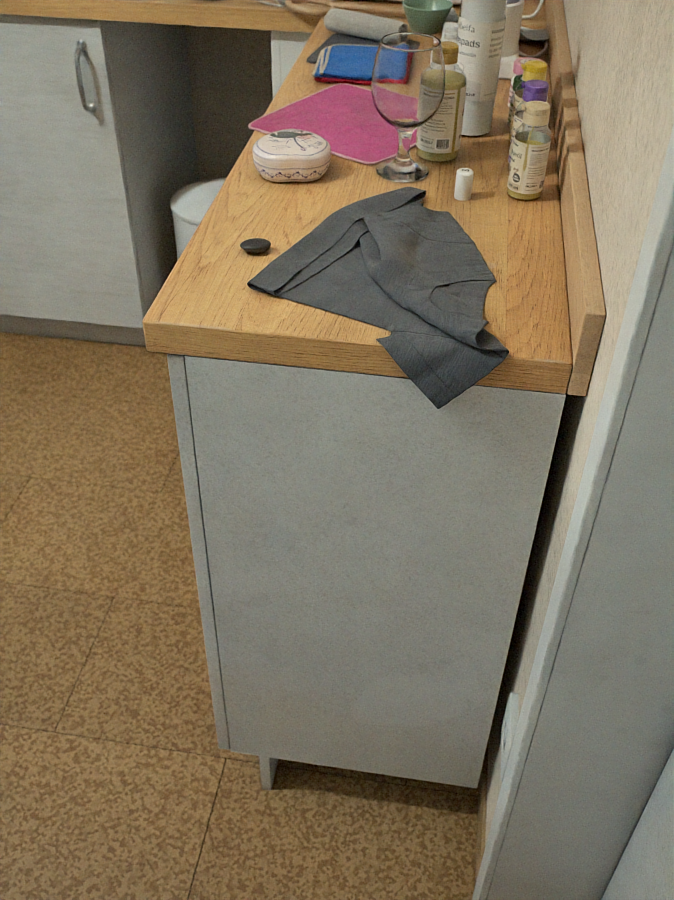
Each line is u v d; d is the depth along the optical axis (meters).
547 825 1.071
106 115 1.932
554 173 1.163
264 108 2.457
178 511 1.929
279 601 1.134
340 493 0.995
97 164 2.009
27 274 2.231
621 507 0.731
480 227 1.045
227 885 1.333
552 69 1.434
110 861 1.357
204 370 0.913
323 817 1.414
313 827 1.402
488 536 1.003
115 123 1.947
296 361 0.887
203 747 1.504
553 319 0.896
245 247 0.979
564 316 0.900
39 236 2.154
